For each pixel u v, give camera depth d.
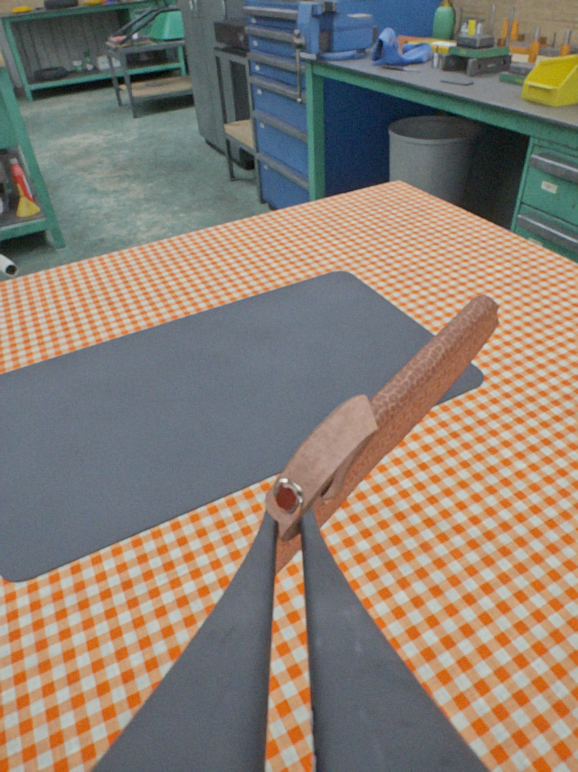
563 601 0.412
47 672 0.392
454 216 0.991
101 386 0.651
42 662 0.398
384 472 0.524
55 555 0.468
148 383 0.651
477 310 0.221
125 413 0.610
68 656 0.401
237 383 0.641
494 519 0.474
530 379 0.619
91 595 0.439
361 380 0.632
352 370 0.647
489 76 1.388
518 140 1.999
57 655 0.402
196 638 0.082
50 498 0.519
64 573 0.457
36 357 0.712
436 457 0.535
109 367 0.681
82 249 2.733
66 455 0.563
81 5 5.975
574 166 1.053
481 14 1.922
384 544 0.462
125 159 3.938
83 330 0.758
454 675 0.375
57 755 0.349
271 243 0.944
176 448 0.562
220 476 0.529
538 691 0.363
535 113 1.073
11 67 6.317
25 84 5.874
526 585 0.424
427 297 0.773
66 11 5.663
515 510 0.480
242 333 0.723
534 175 1.169
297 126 2.306
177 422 0.593
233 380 0.646
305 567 0.114
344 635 0.083
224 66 3.201
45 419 0.610
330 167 2.257
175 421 0.595
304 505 0.112
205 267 0.886
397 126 1.981
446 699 0.363
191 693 0.068
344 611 0.091
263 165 2.789
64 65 6.549
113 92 6.085
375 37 1.757
